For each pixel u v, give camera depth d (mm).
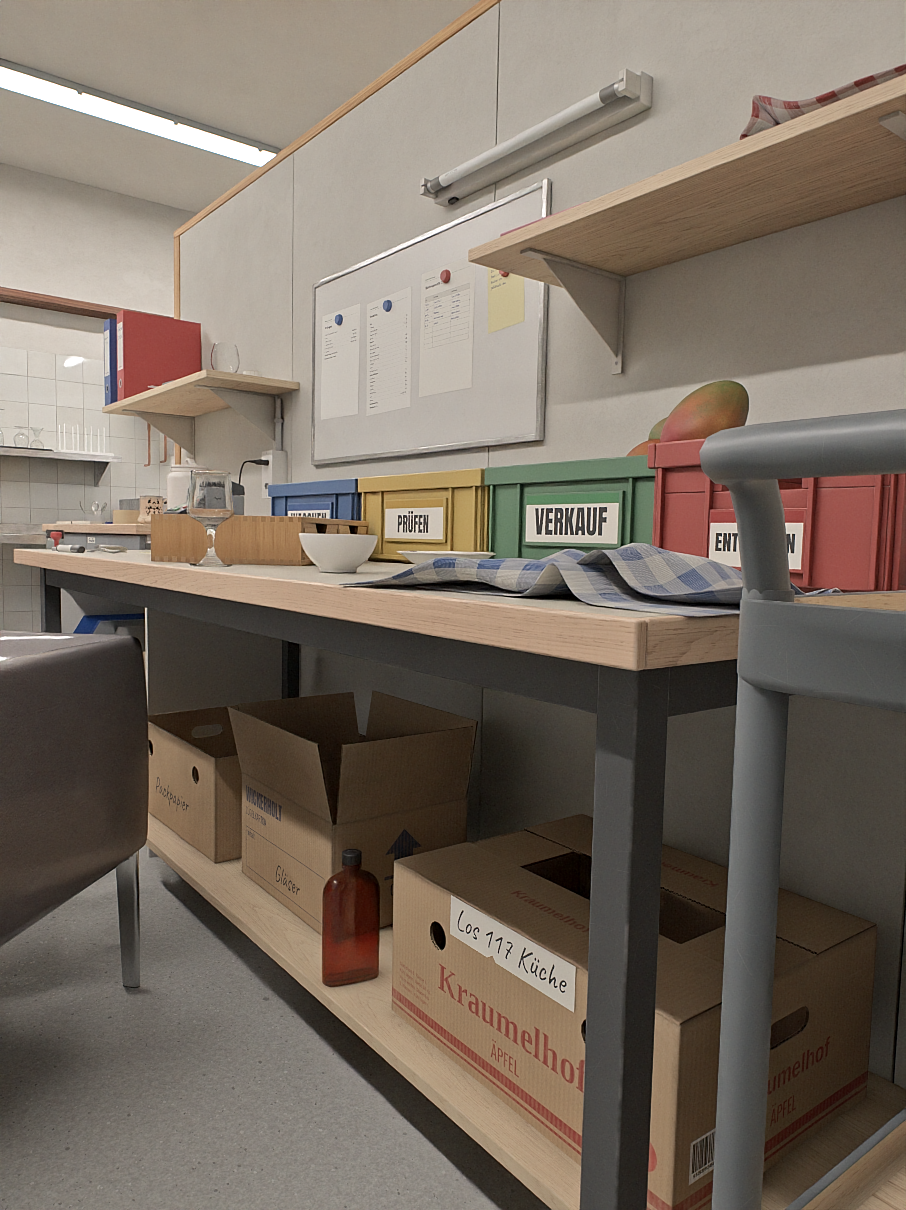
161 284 5337
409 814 1589
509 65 1851
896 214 1224
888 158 1097
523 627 658
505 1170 1269
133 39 3532
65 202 4967
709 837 1512
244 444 2982
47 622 2123
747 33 1400
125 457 5278
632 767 642
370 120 2287
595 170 1668
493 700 1966
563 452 1763
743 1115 431
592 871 678
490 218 1899
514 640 666
